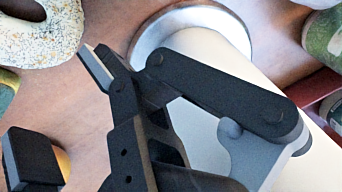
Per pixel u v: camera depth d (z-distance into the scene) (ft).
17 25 0.760
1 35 0.741
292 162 0.415
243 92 0.257
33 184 0.405
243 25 0.950
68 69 0.945
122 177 0.274
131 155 0.278
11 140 0.442
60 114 1.038
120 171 0.278
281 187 0.388
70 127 1.081
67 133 1.094
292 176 0.396
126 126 0.297
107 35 0.906
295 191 0.378
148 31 0.886
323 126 1.374
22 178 0.392
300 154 0.281
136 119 0.303
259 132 0.235
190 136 0.559
